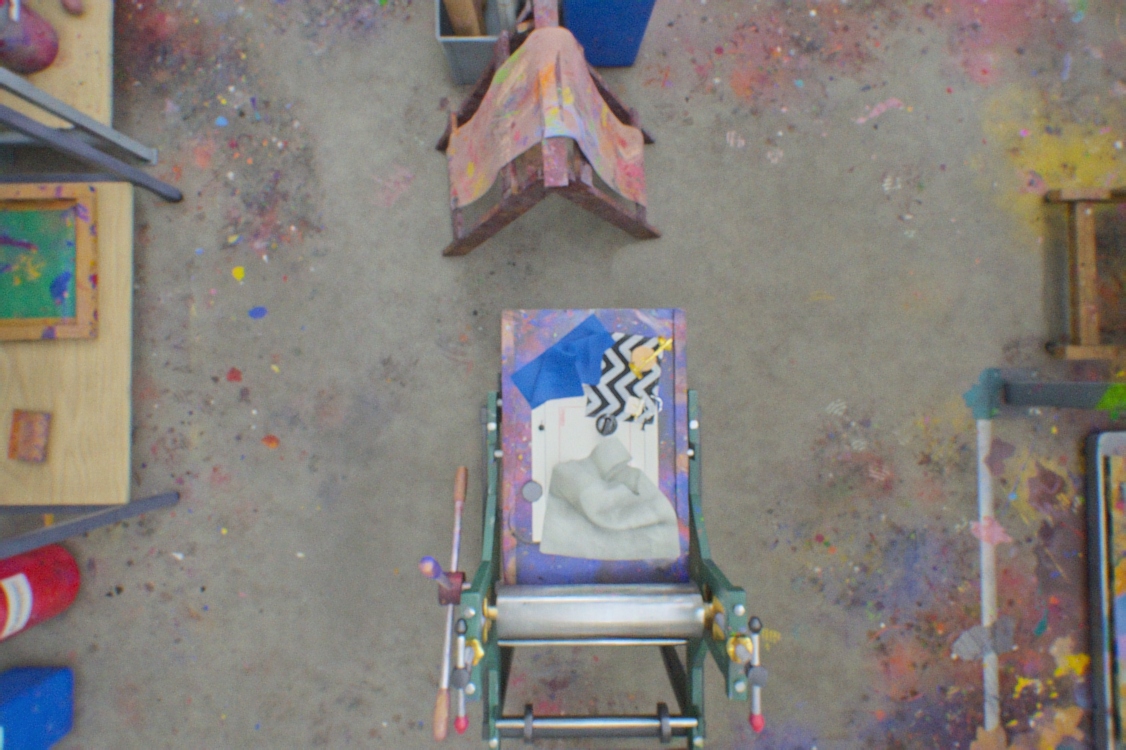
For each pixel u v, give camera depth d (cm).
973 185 211.0
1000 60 212.2
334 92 212.0
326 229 210.7
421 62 212.3
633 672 206.5
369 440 208.7
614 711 206.1
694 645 128.2
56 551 204.0
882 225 210.6
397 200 210.9
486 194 211.0
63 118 175.3
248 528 207.9
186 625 207.0
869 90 211.9
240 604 207.2
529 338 124.0
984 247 210.4
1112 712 204.6
